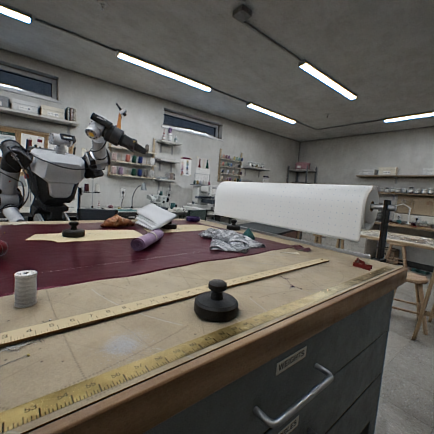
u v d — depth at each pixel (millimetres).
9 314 378
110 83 3349
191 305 450
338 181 5415
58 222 1205
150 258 719
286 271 676
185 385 289
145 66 2720
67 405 232
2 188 1380
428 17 1778
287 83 2989
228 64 2640
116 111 3435
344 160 5318
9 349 301
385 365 1709
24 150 1401
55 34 2319
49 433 207
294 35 2084
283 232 2348
